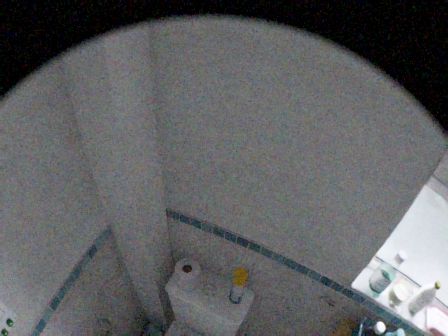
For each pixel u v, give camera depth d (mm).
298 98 459
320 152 569
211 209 970
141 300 1654
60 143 586
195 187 904
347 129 467
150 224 1027
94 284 1132
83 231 913
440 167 443
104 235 1040
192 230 1122
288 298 1209
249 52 386
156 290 1407
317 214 756
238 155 706
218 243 1119
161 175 912
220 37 364
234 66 440
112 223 1028
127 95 516
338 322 1159
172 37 390
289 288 1143
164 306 1620
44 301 869
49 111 470
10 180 499
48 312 907
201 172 829
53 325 964
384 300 899
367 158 504
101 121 564
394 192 534
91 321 1234
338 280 951
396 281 914
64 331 1052
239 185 810
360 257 799
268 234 944
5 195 510
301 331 1396
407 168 450
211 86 521
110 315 1390
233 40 364
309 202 734
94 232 979
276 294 1232
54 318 955
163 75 523
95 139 636
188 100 587
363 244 748
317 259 922
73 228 853
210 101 568
